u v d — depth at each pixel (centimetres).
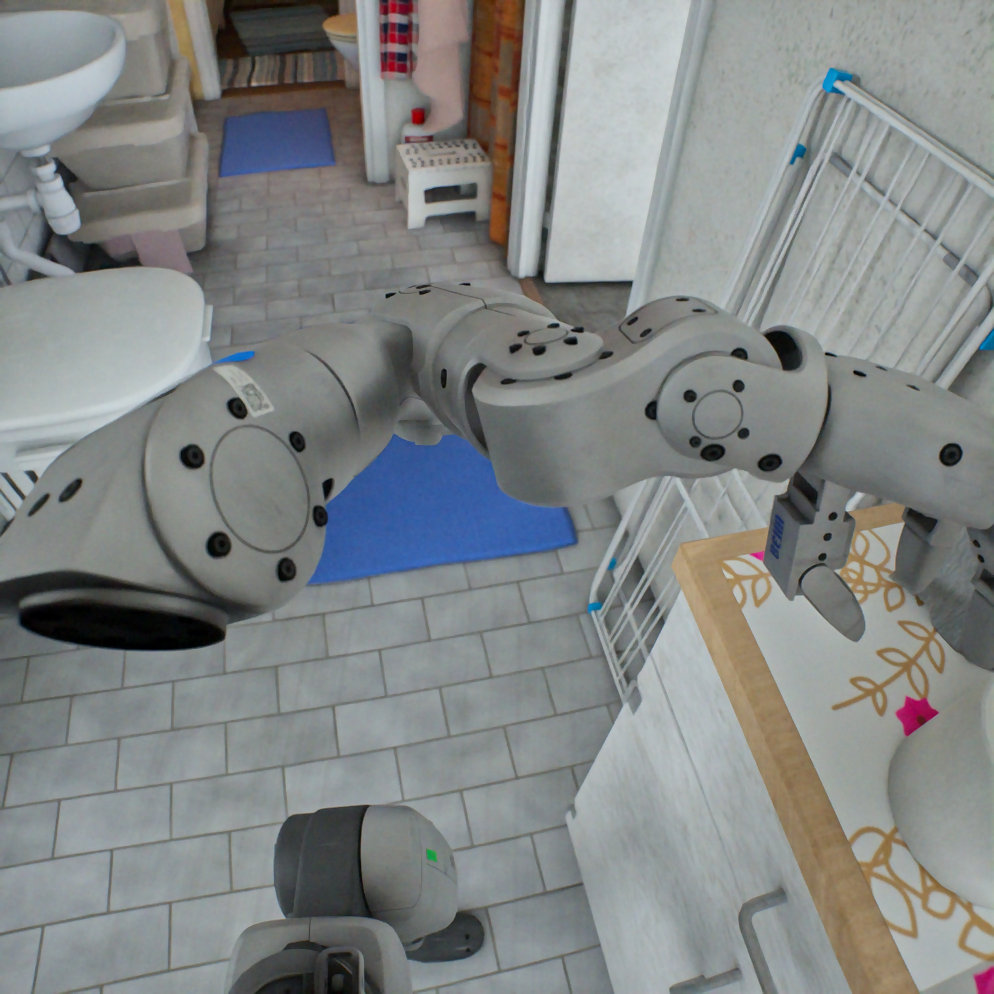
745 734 43.2
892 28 61.5
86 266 218.1
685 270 113.2
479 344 25.7
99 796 113.6
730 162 94.1
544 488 23.0
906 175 63.7
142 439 17.6
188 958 98.8
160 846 109.2
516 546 152.7
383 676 132.9
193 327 104.3
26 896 102.4
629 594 147.5
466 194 257.1
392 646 137.0
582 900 108.2
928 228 62.3
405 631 139.3
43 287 109.5
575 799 100.7
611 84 172.0
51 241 185.6
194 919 102.5
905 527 31.8
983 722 31.3
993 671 43.8
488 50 214.7
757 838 46.8
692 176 105.2
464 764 122.5
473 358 25.5
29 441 94.8
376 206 248.3
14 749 117.4
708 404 21.5
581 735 127.1
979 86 54.0
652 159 190.2
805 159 78.2
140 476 17.2
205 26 290.9
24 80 142.3
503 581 148.1
